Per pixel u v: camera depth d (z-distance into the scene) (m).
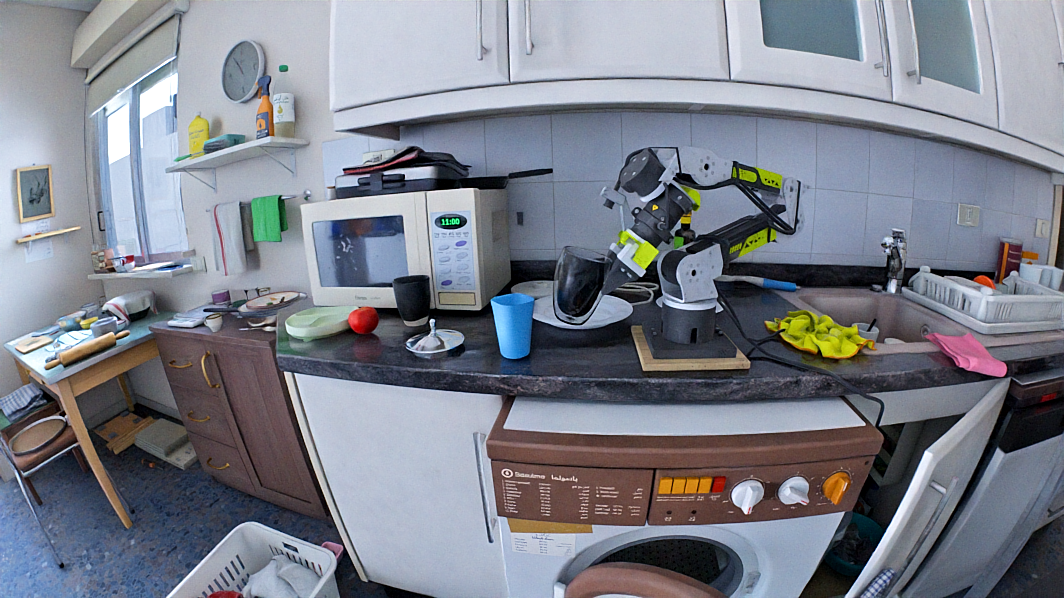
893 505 0.792
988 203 0.852
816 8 0.591
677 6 0.643
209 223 1.379
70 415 0.809
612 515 0.526
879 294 0.908
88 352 0.914
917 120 0.613
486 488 0.661
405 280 0.856
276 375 1.054
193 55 1.187
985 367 0.426
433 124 1.126
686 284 0.594
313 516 1.275
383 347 0.716
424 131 1.135
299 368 0.674
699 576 0.781
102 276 1.484
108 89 1.294
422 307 0.817
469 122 1.108
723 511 0.497
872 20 0.560
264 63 1.155
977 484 0.522
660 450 0.482
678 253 0.614
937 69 0.555
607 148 1.069
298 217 1.293
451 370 0.620
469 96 0.778
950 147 0.847
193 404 1.204
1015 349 0.473
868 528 0.839
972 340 0.509
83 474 1.131
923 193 0.913
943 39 0.527
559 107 1.015
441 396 0.663
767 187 0.597
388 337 0.767
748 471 0.474
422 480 0.727
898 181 0.925
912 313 0.794
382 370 0.638
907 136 0.881
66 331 1.130
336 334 0.785
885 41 0.540
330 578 0.825
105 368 1.008
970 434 0.404
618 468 0.504
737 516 0.497
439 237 0.851
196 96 1.235
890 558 0.429
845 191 0.973
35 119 1.021
